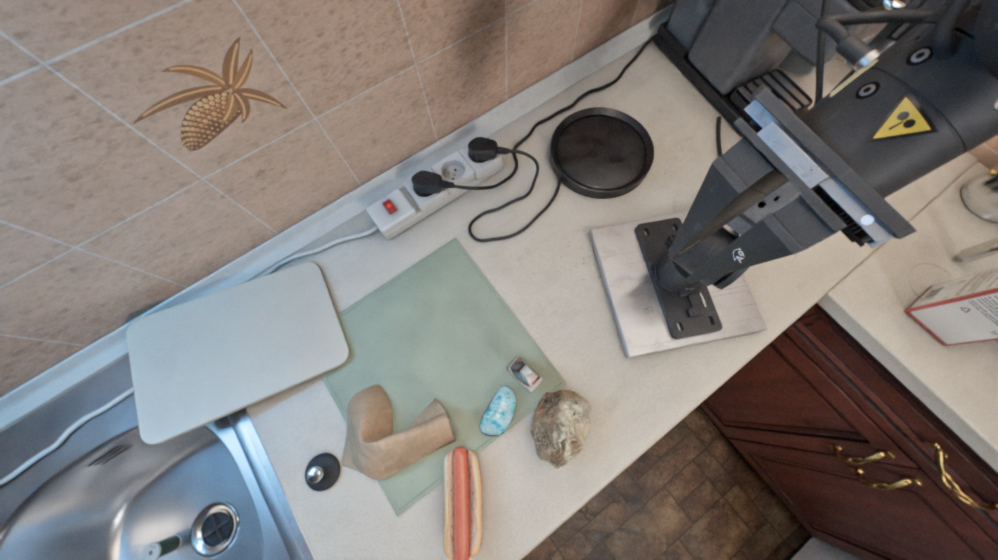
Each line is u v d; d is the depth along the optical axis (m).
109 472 0.552
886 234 0.164
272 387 0.485
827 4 0.330
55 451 0.497
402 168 0.608
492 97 0.615
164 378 0.472
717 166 0.205
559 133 0.628
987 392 0.495
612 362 0.517
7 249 0.362
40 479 0.486
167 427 0.450
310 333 0.521
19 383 0.493
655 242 0.550
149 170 0.384
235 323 0.513
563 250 0.575
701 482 1.215
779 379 0.791
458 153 0.592
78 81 0.299
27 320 0.431
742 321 0.518
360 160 0.548
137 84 0.323
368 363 0.521
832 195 0.175
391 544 0.451
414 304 0.549
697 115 0.656
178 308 0.511
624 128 0.630
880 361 0.537
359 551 0.449
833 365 0.645
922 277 0.549
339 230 0.595
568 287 0.555
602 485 0.468
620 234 0.566
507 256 0.574
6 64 0.269
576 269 0.564
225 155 0.420
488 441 0.485
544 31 0.569
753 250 0.207
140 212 0.412
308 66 0.398
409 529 0.456
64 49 0.281
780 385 0.800
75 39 0.280
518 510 0.460
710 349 0.521
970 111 0.147
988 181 0.557
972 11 0.143
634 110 0.663
